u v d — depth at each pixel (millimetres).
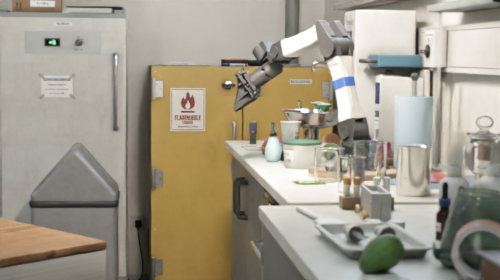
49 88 4612
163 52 5294
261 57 3182
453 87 3180
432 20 3405
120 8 4882
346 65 2905
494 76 2817
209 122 4726
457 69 3005
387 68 3299
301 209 2196
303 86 4758
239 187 3479
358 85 3389
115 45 4627
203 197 4756
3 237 2488
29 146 4627
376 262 1584
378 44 3383
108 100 4647
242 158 3392
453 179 1937
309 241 1873
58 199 4137
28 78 4598
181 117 4708
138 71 5289
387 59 3230
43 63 4599
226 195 4767
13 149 4621
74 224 4154
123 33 4625
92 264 2422
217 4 5301
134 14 5259
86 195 4148
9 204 4642
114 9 5000
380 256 1586
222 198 4767
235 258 3921
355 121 2890
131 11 5256
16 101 4602
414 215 2191
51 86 4612
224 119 4732
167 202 4740
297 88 4756
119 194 4412
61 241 2440
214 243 4783
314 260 1700
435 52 3095
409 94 3232
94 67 4626
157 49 5289
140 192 5351
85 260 2405
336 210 2251
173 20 5284
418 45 3420
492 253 1470
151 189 4726
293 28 5199
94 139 4657
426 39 3159
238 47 5335
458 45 2996
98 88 4637
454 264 1546
